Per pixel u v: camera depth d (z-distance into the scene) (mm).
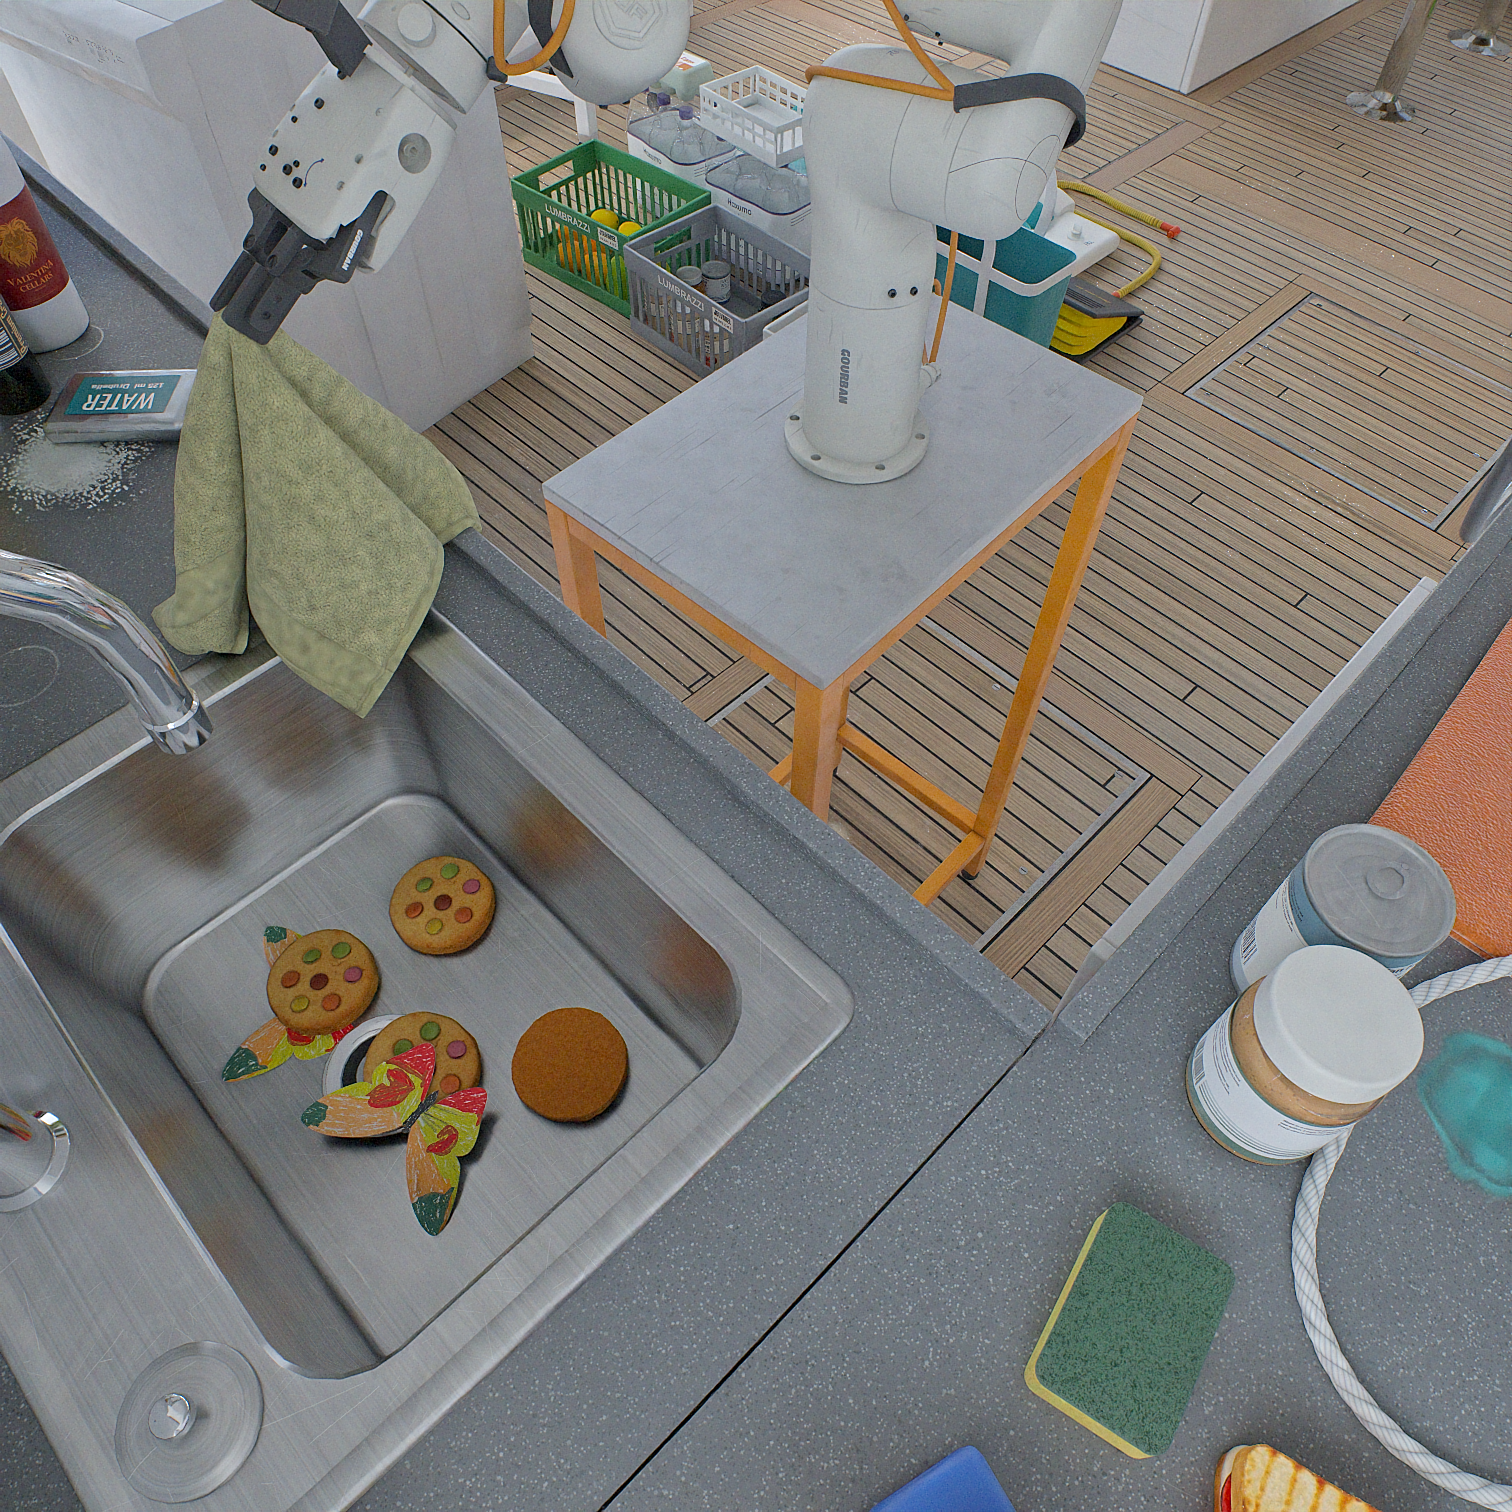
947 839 1763
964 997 631
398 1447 497
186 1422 481
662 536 896
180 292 1015
